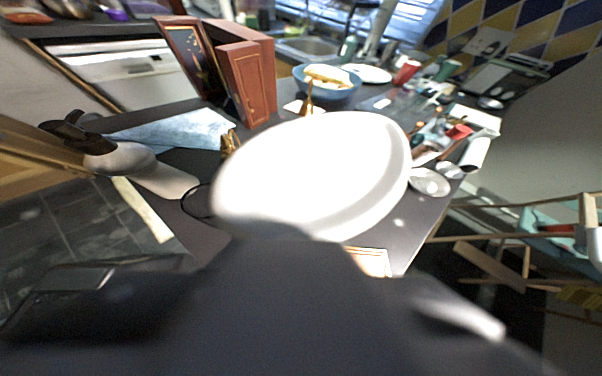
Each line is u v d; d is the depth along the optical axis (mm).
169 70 956
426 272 1054
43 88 1005
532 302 1022
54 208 1018
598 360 754
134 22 755
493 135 438
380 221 289
